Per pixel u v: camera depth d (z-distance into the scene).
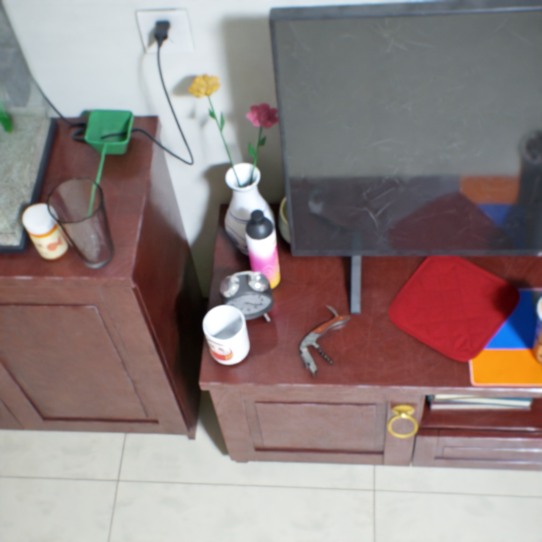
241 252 1.758
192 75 1.548
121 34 1.482
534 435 1.745
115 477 2.055
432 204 1.503
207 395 2.141
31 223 1.399
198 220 1.911
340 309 1.663
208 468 2.041
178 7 1.424
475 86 1.268
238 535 1.951
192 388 2.032
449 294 1.643
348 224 1.569
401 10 1.171
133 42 1.495
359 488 1.977
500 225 1.538
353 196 1.501
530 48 1.202
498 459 1.854
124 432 2.025
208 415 2.112
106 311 1.567
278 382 1.596
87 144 1.599
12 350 1.718
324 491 1.982
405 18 1.175
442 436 1.765
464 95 1.284
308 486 1.992
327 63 1.251
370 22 1.184
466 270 1.667
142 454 2.078
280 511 1.969
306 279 1.707
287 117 1.350
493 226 1.542
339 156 1.417
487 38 1.193
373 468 1.998
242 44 1.479
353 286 1.649
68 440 2.119
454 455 1.845
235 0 1.403
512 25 1.172
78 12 1.450
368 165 1.430
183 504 2.002
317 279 1.704
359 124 1.351
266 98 1.581
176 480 2.035
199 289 2.104
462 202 1.492
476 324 1.603
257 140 1.678
